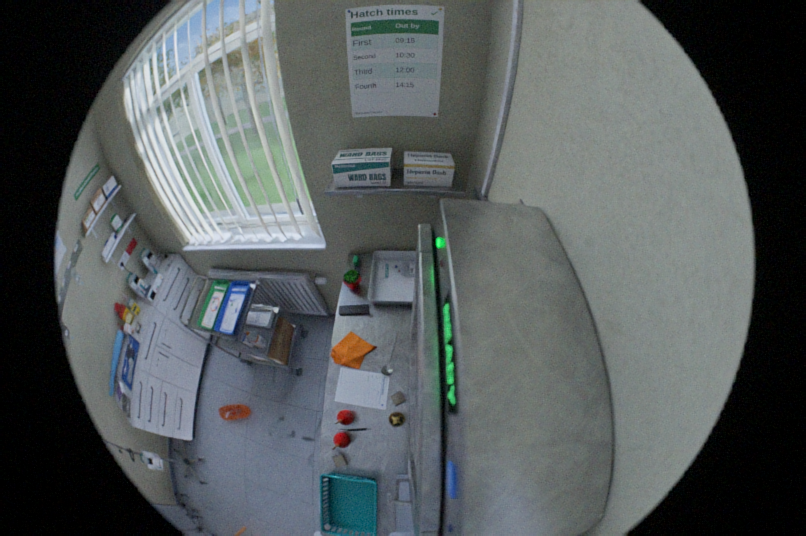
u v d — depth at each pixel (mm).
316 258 1287
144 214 854
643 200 128
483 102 582
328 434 658
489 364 189
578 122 209
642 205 131
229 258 1302
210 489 577
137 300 891
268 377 1527
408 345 916
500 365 188
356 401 756
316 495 913
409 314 1009
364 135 717
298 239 1207
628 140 128
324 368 1636
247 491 756
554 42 175
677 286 85
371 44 446
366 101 612
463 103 608
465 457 135
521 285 245
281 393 1456
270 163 840
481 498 104
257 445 1109
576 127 217
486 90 537
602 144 175
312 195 927
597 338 200
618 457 84
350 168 684
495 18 316
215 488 620
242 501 649
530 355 191
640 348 124
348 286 1056
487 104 552
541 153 330
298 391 1488
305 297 1522
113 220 542
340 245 1193
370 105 625
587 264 236
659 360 91
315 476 1033
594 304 216
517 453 130
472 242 288
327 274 1418
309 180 863
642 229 135
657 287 113
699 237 54
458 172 835
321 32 389
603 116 156
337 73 521
